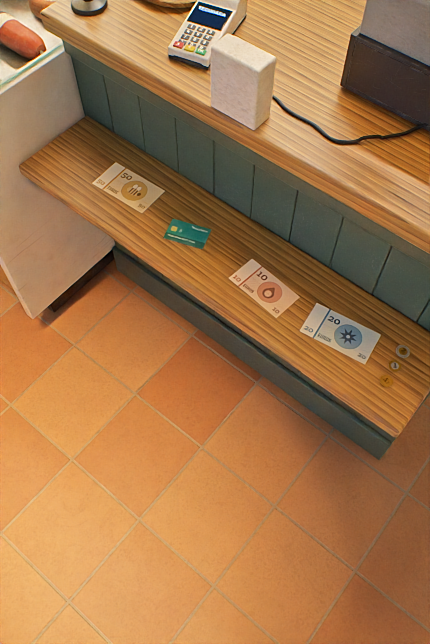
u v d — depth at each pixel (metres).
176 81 1.053
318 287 1.165
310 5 1.165
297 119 1.007
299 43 1.107
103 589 1.472
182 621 1.438
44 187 1.303
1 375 1.757
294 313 1.136
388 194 0.926
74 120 1.406
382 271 1.093
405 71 0.938
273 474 1.616
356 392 1.056
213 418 1.694
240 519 1.557
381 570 1.498
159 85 1.065
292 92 1.040
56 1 1.168
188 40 1.064
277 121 1.004
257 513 1.565
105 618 1.441
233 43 0.925
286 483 1.604
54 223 1.563
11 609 1.449
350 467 1.627
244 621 1.439
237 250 1.208
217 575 1.490
